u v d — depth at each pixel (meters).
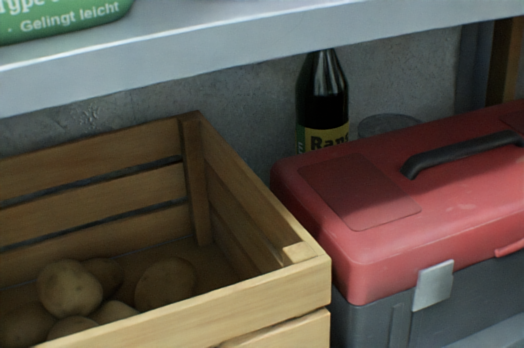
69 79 0.334
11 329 0.653
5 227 0.735
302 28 0.377
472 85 1.004
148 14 0.377
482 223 0.592
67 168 0.734
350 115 0.941
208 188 0.801
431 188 0.637
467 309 0.654
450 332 0.665
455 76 0.988
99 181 0.768
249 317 0.515
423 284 0.585
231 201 0.720
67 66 0.330
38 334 0.665
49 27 0.347
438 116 1.015
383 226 0.586
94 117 0.780
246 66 0.832
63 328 0.604
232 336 0.517
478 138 0.683
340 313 0.607
